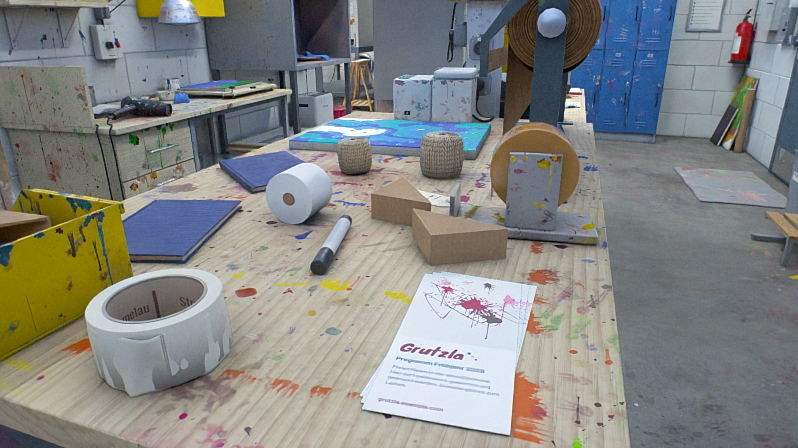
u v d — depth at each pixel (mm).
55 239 427
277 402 355
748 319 2070
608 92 5184
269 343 422
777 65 4266
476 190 814
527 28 733
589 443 317
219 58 3419
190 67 3304
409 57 6097
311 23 4054
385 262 567
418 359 398
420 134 1144
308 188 651
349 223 651
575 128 1307
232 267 557
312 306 478
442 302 480
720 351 1867
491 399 354
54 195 511
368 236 637
